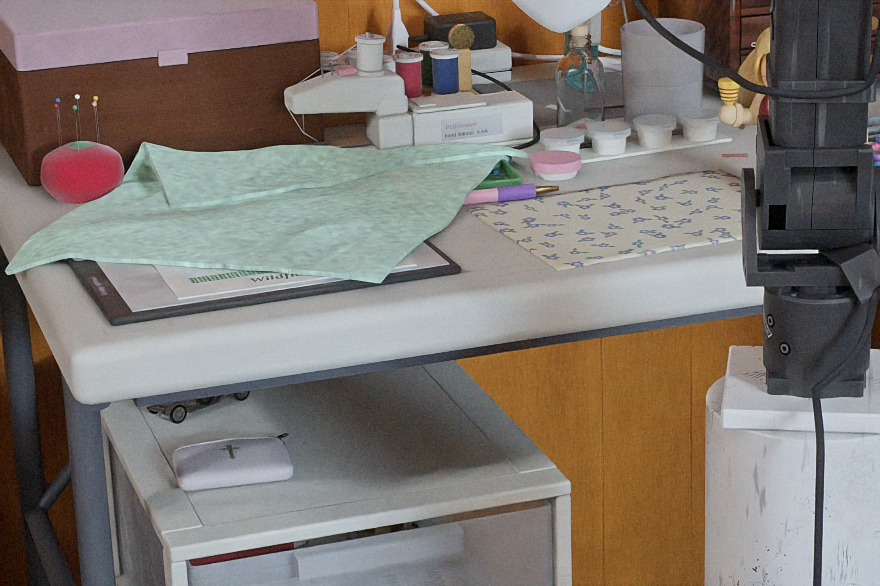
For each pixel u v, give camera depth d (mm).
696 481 2374
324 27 2090
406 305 1523
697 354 2326
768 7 1952
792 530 1267
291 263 1571
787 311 1263
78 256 1608
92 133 1812
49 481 2143
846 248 1274
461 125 1859
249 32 1830
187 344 1478
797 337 1264
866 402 1265
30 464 2012
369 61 1827
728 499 1290
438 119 1851
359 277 1545
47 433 2128
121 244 1628
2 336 1978
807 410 1257
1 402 2104
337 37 2097
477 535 2310
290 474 1718
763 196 1257
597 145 1834
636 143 1862
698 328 2317
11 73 1808
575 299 1556
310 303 1526
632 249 1607
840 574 1273
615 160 1828
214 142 1848
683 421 2346
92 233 1655
